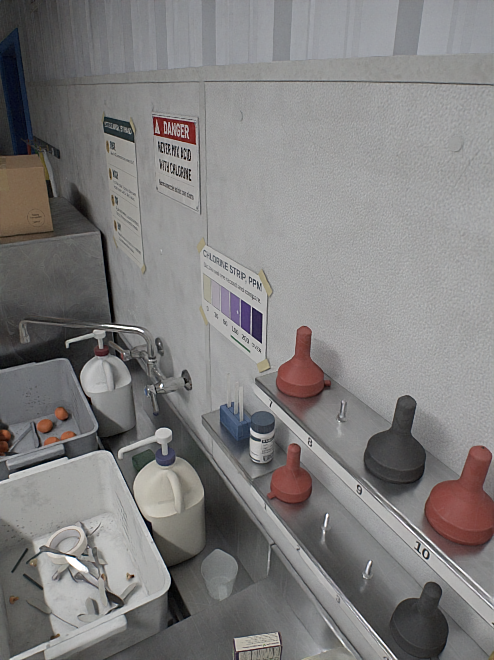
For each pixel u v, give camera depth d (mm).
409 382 544
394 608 572
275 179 689
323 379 645
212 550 1178
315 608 847
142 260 1347
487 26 397
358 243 567
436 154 445
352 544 657
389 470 490
